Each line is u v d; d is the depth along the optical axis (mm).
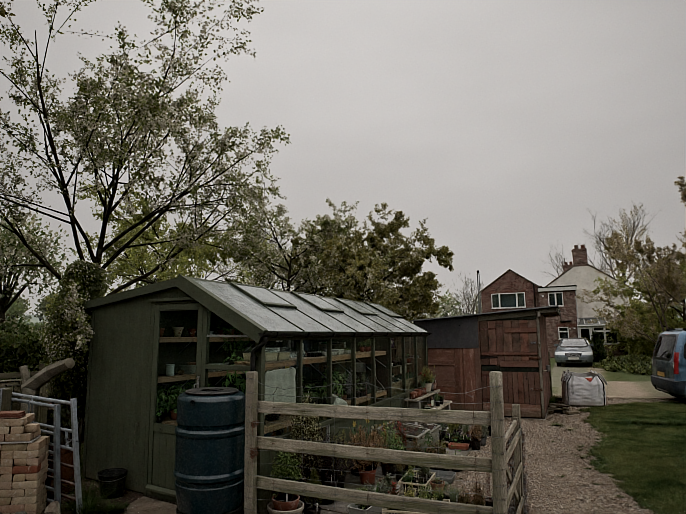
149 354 5238
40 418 6706
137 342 5362
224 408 3946
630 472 5501
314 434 4711
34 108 8270
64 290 5826
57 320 5796
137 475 5059
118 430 5305
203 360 4845
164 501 4800
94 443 5475
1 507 4003
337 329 8204
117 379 5436
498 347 9963
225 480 3842
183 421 3918
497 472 3262
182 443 3887
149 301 5323
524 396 9565
